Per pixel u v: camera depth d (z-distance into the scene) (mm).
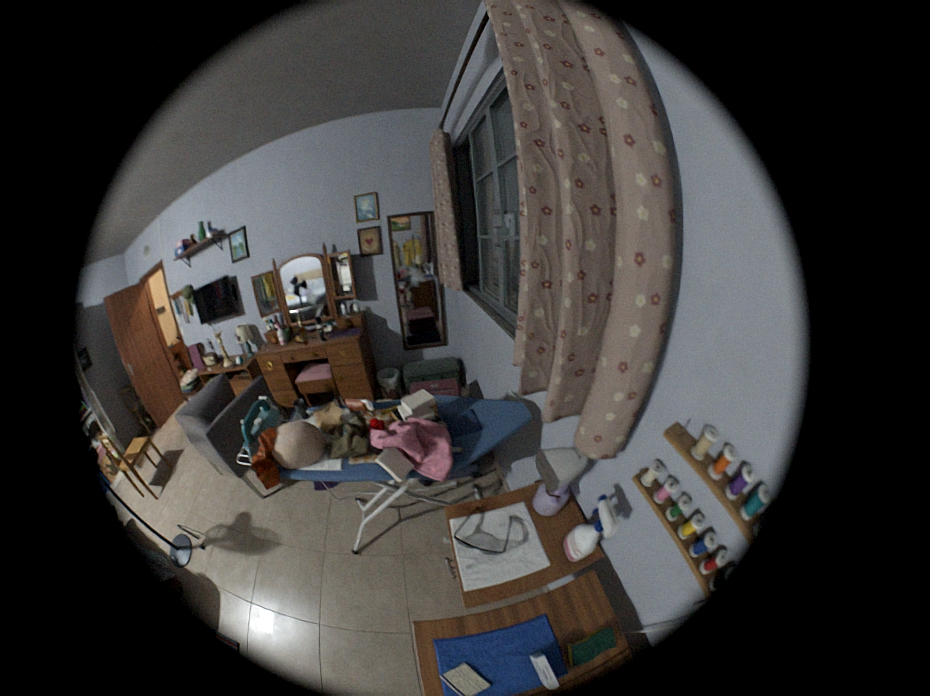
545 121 297
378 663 271
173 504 666
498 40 186
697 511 139
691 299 204
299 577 654
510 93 271
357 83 819
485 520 537
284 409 1966
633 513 297
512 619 231
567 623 181
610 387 301
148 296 1377
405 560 870
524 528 490
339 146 1403
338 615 499
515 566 386
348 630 427
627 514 315
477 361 1739
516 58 212
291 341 1821
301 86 647
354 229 1785
